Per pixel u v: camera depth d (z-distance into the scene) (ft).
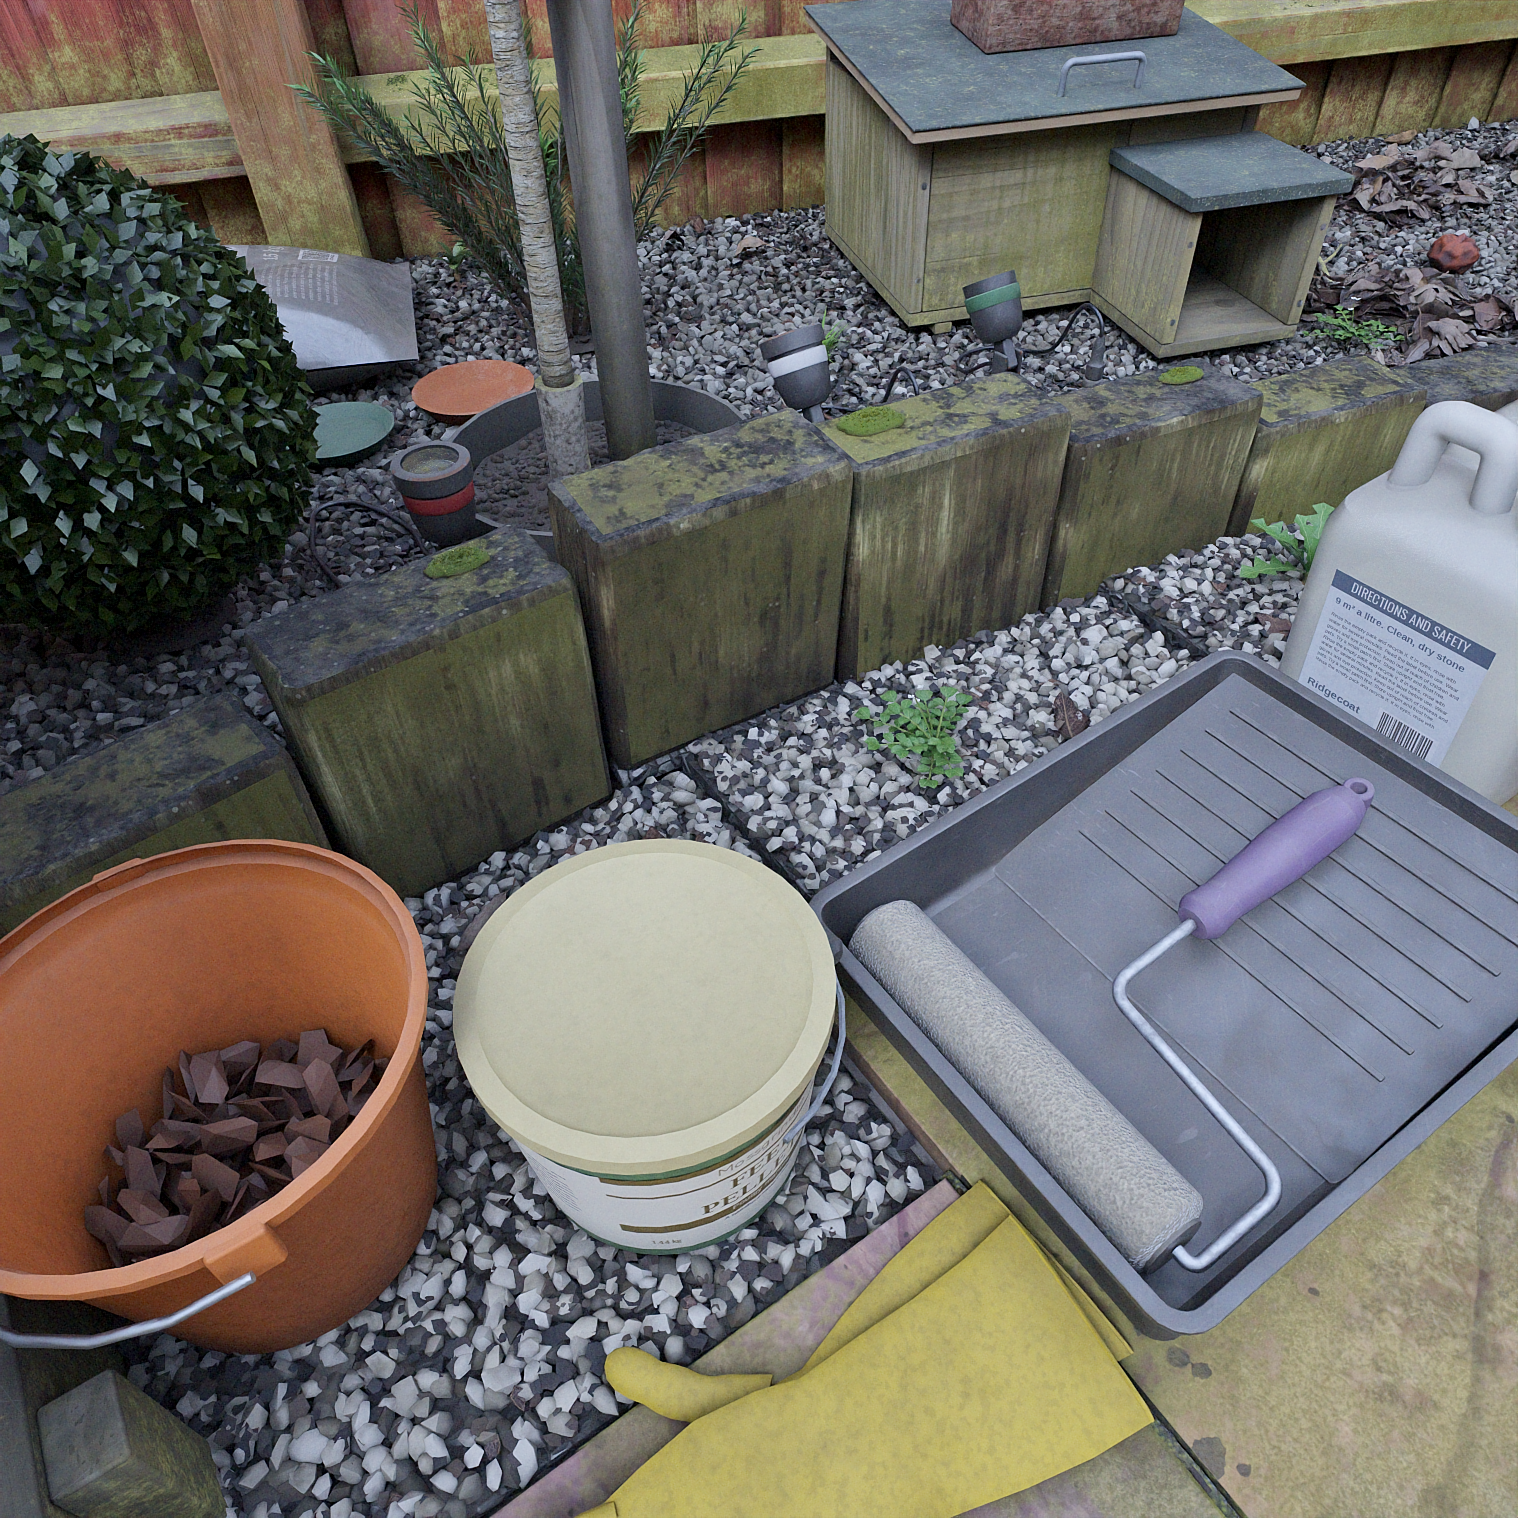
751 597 2.548
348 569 2.960
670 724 2.702
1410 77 5.242
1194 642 2.966
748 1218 1.919
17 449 2.020
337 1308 1.780
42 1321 1.623
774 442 2.491
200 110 4.035
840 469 2.445
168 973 1.919
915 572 2.812
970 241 3.702
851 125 3.993
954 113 3.377
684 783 2.762
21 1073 1.736
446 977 2.389
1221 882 2.090
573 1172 1.661
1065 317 4.023
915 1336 1.705
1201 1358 1.720
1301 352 3.720
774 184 4.845
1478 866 2.107
